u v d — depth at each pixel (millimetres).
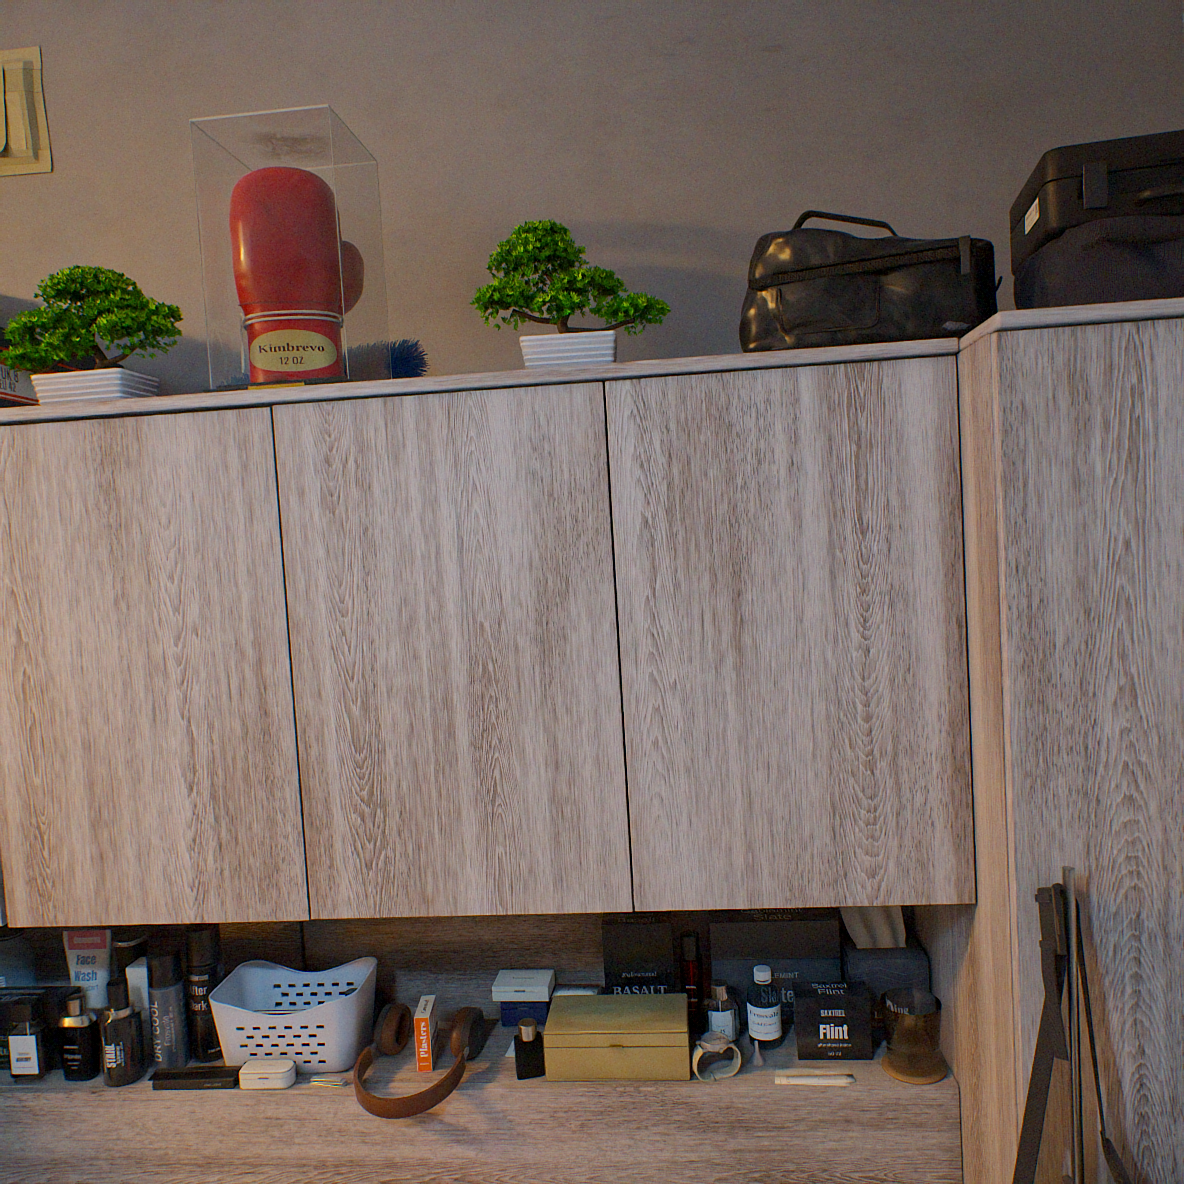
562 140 1528
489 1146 1344
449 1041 1475
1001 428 994
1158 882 1008
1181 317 981
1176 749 999
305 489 1193
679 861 1182
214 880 1235
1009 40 1462
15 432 1221
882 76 1481
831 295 1139
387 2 1538
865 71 1482
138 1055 1417
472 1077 1372
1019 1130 1049
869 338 1136
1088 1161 1032
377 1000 1558
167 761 1231
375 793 1210
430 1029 1395
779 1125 1307
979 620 1090
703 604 1160
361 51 1547
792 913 1486
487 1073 1380
